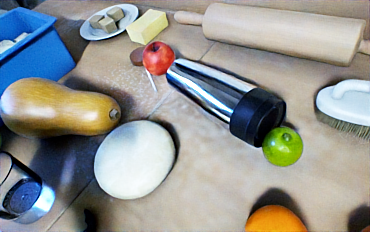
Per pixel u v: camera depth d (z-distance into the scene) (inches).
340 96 13.10
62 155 17.68
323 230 11.07
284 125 15.10
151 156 13.90
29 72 21.52
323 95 13.79
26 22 26.08
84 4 35.87
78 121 15.94
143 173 13.39
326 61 16.58
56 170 16.91
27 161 18.09
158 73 20.27
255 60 19.52
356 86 12.24
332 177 12.48
